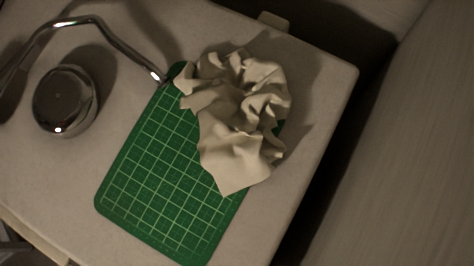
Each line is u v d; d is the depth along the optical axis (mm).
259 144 579
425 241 245
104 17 705
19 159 653
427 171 307
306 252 726
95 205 632
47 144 657
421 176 316
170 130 655
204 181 637
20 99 677
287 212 628
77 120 623
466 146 247
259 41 686
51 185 642
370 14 760
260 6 950
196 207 629
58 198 638
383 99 695
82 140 657
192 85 637
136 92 672
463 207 213
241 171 610
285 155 646
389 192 391
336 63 676
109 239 623
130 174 641
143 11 705
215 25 694
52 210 634
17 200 638
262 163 587
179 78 635
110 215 628
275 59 679
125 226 625
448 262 198
